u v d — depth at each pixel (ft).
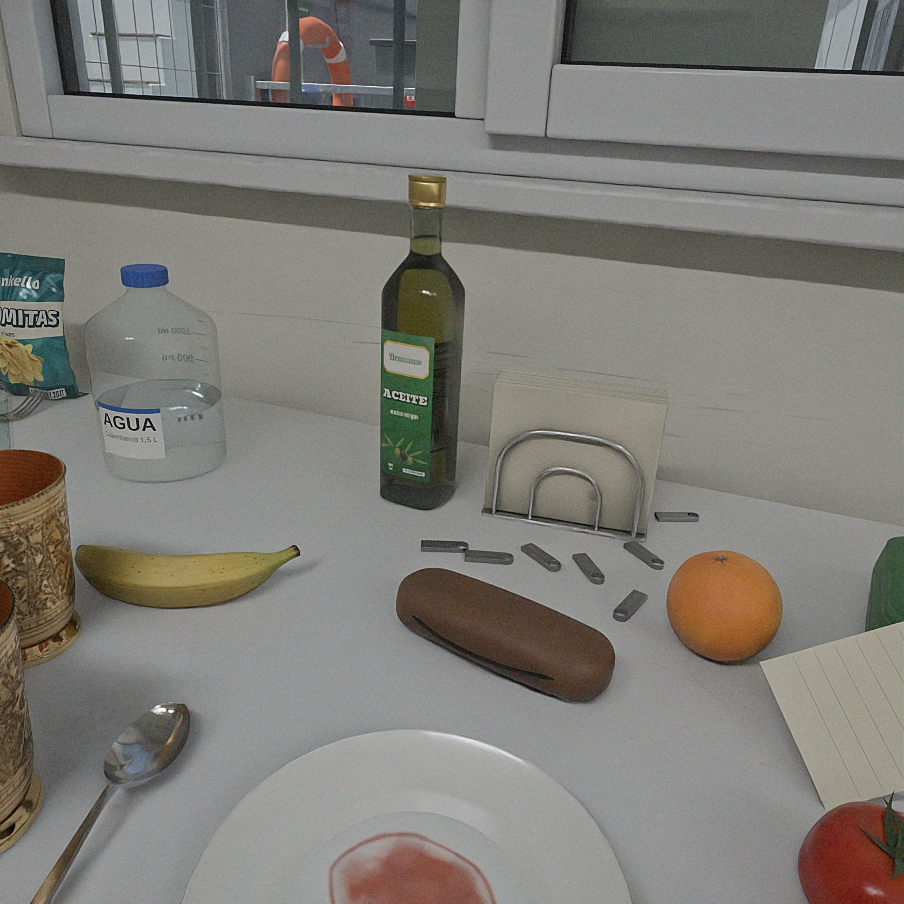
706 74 2.110
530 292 2.578
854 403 2.353
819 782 1.375
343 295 2.832
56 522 1.529
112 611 1.772
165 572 1.747
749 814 1.340
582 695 1.521
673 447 2.611
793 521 2.337
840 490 2.469
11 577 1.481
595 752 1.453
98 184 3.026
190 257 3.006
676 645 1.760
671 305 2.433
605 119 2.242
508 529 2.208
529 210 2.314
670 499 2.432
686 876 1.225
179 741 1.397
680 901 1.185
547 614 1.639
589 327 2.553
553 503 2.225
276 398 3.123
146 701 1.517
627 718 1.539
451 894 1.154
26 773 1.223
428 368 2.081
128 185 2.978
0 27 2.924
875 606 1.644
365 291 2.794
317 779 1.298
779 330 2.349
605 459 2.130
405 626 1.775
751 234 2.128
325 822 1.245
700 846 1.277
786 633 1.822
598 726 1.515
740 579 1.622
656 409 2.036
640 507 2.142
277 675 1.604
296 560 2.006
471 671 1.645
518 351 2.675
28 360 2.855
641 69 2.163
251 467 2.494
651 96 2.177
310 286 2.867
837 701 1.436
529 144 2.412
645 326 2.487
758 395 2.445
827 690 1.450
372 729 1.479
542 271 2.537
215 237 2.930
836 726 1.415
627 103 2.206
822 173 2.165
